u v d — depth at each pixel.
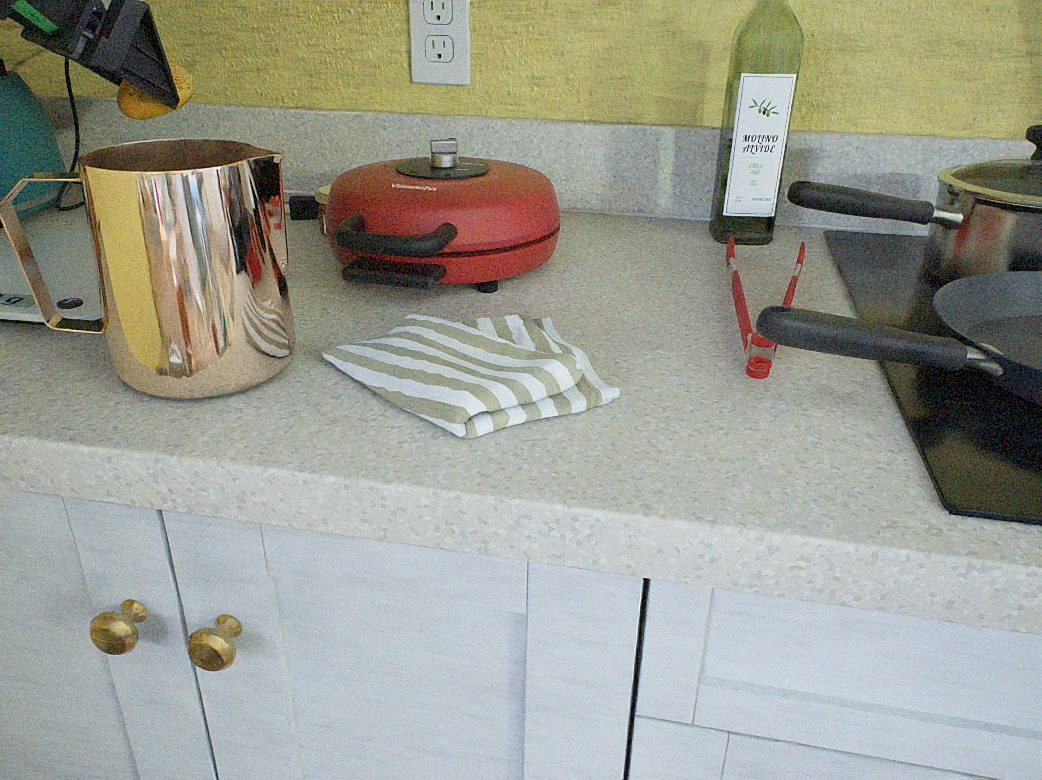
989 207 0.696
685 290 0.734
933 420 0.511
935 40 0.841
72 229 0.812
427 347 0.568
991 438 0.492
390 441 0.491
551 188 0.748
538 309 0.688
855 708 0.504
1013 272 0.664
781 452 0.486
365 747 0.623
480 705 0.579
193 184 0.472
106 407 0.525
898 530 0.419
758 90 0.787
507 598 0.521
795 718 0.516
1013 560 0.399
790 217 0.927
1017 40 0.828
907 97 0.868
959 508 0.428
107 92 1.047
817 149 0.890
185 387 0.516
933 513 0.433
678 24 0.881
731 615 0.501
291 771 0.641
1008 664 0.476
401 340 0.584
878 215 0.709
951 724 0.495
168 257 0.482
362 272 0.668
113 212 0.475
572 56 0.916
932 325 0.651
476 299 0.707
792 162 0.901
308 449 0.482
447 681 0.575
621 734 0.552
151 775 0.680
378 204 0.683
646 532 0.429
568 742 0.566
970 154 0.863
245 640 0.586
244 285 0.510
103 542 0.572
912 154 0.874
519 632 0.542
